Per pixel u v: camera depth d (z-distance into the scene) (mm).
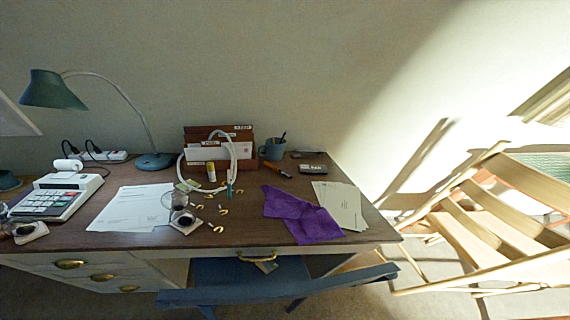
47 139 805
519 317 926
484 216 912
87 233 505
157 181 689
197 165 708
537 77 657
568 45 584
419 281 1066
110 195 628
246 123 770
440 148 907
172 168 758
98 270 638
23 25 512
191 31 532
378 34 549
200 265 714
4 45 546
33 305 982
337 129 805
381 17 519
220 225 524
